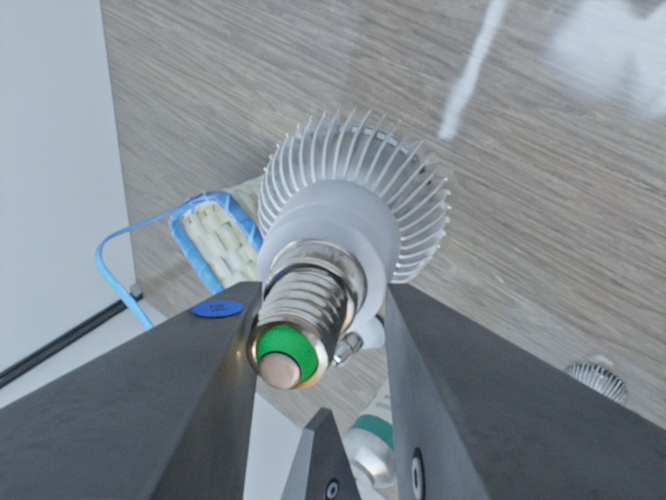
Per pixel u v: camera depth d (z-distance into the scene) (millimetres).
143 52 649
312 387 802
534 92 382
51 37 625
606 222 397
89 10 646
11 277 768
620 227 392
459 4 385
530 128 397
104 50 694
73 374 60
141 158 780
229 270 627
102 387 57
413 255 127
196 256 610
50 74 649
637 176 367
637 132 354
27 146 676
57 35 630
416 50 423
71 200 784
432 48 414
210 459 60
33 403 53
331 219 101
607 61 344
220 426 65
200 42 576
